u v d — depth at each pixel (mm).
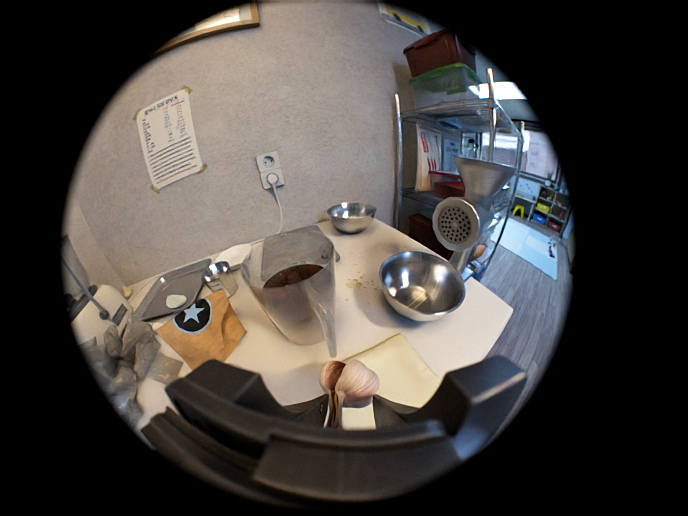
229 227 505
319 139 455
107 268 323
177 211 407
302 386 153
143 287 384
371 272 316
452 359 135
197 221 452
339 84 363
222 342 199
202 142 340
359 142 496
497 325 140
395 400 116
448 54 152
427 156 483
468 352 132
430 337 173
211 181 411
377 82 378
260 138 399
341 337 207
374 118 458
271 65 275
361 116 444
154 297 327
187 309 184
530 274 737
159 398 109
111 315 178
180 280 391
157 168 312
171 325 154
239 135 372
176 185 368
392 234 437
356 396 89
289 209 549
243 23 141
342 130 458
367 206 501
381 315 226
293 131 418
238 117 342
